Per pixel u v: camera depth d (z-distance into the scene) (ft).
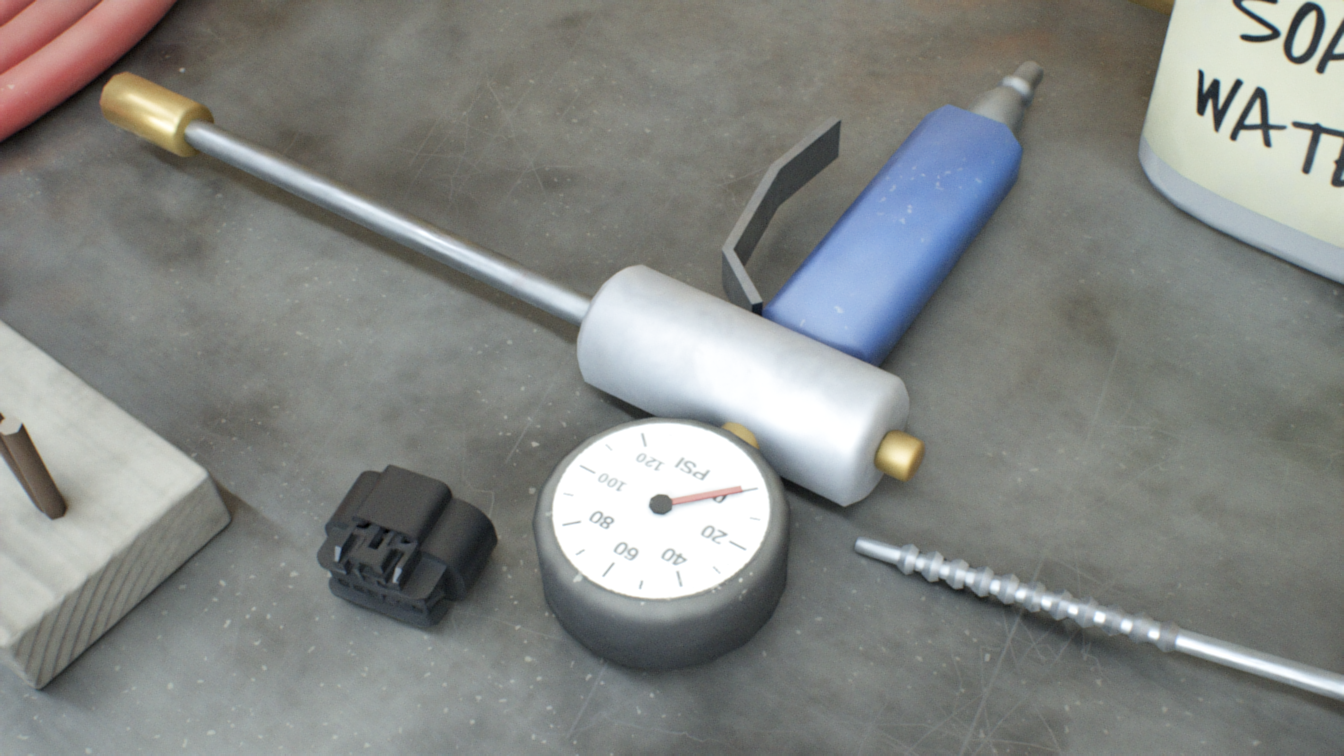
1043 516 1.175
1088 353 1.281
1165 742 1.049
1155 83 1.336
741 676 1.097
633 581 1.036
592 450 1.114
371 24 1.626
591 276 1.365
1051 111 1.485
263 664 1.120
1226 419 1.229
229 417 1.277
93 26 1.557
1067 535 1.163
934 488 1.197
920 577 1.144
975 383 1.265
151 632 1.142
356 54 1.593
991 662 1.095
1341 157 1.219
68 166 1.496
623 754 1.061
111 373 1.315
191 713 1.096
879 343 1.216
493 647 1.121
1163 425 1.228
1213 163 1.308
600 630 1.049
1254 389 1.248
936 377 1.271
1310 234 1.288
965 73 1.528
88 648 1.136
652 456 1.109
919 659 1.099
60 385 1.212
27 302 1.376
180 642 1.136
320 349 1.322
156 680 1.115
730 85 1.532
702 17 1.608
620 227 1.405
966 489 1.195
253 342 1.331
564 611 1.068
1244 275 1.331
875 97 1.510
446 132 1.504
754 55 1.562
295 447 1.252
